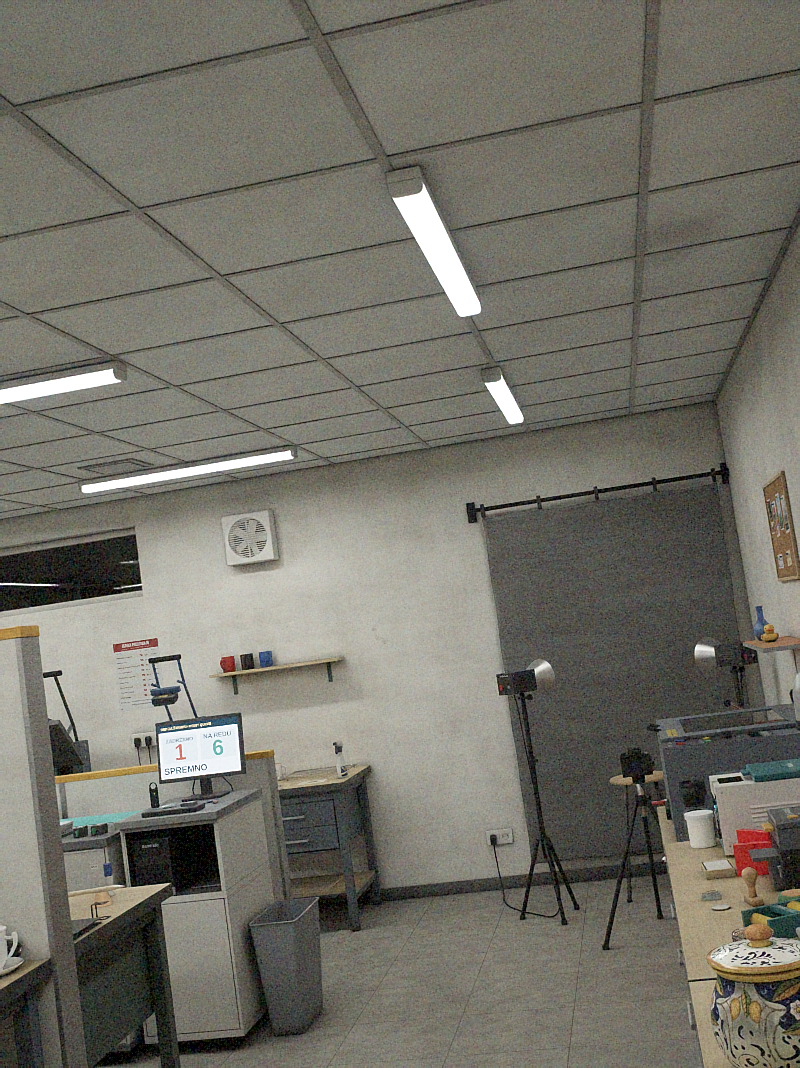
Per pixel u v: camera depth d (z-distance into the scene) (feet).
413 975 18.148
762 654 21.604
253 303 12.305
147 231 9.910
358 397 17.912
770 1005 5.121
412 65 7.653
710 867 9.142
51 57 6.938
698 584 22.458
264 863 17.595
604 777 22.579
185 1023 15.897
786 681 18.807
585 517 22.909
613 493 23.163
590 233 11.603
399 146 8.896
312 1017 16.552
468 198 10.184
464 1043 14.893
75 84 7.292
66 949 9.932
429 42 7.384
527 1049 14.384
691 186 10.618
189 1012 15.895
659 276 13.505
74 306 11.583
